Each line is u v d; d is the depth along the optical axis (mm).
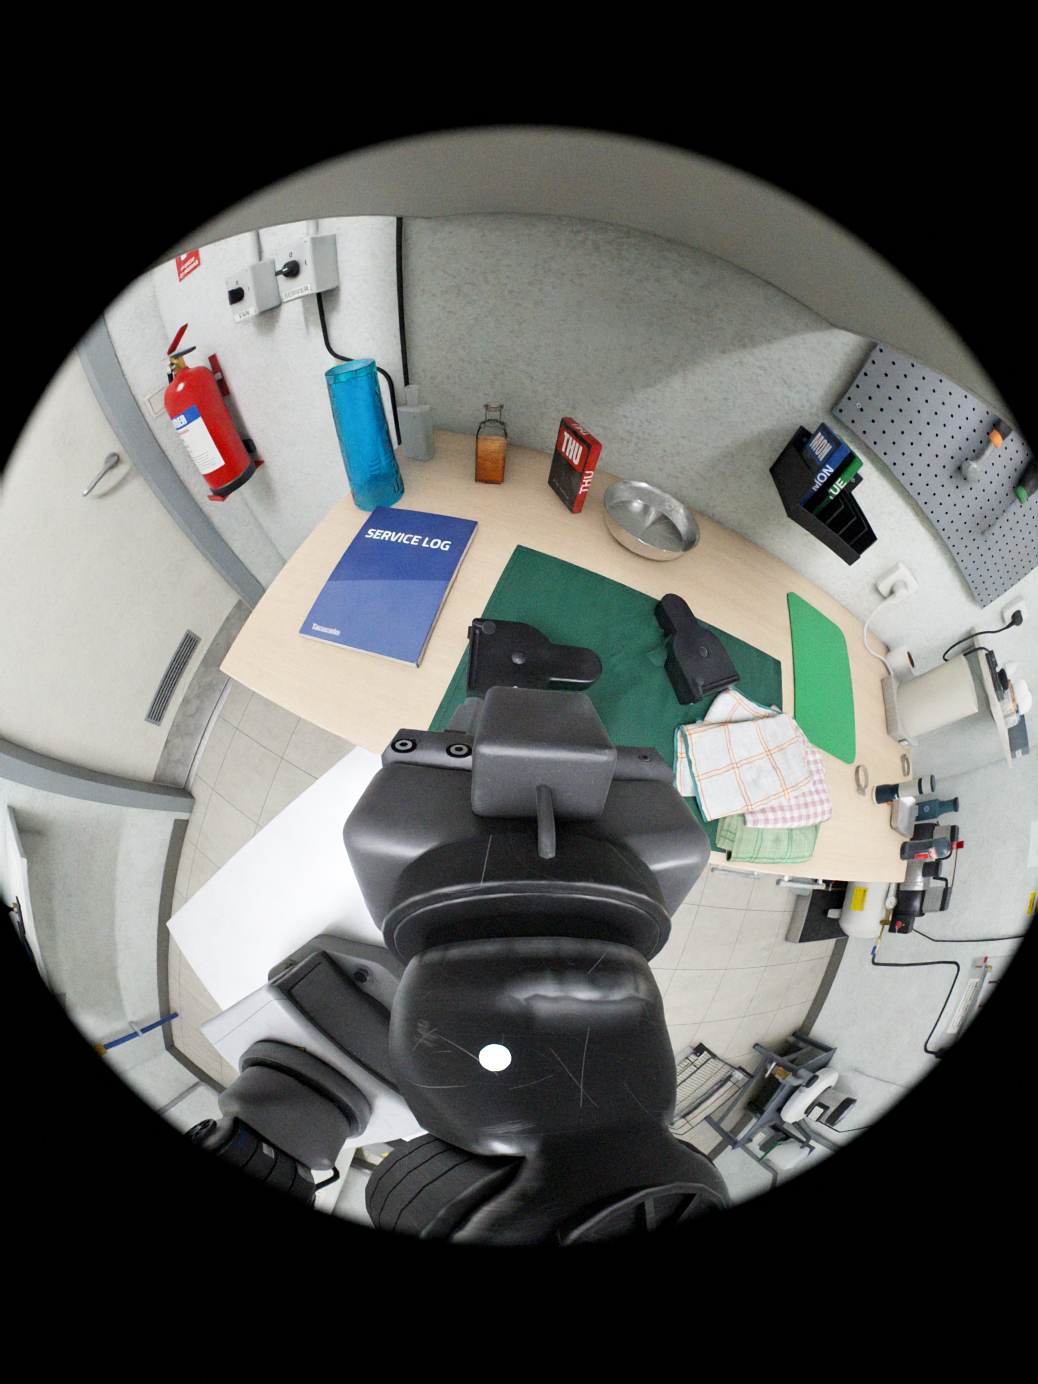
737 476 386
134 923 436
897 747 371
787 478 296
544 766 66
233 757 1014
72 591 274
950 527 167
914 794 241
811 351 150
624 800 82
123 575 460
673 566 414
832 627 432
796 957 914
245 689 1118
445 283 219
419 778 83
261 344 277
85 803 343
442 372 374
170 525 578
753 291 120
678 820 74
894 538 285
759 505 409
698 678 310
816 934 877
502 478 423
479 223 119
